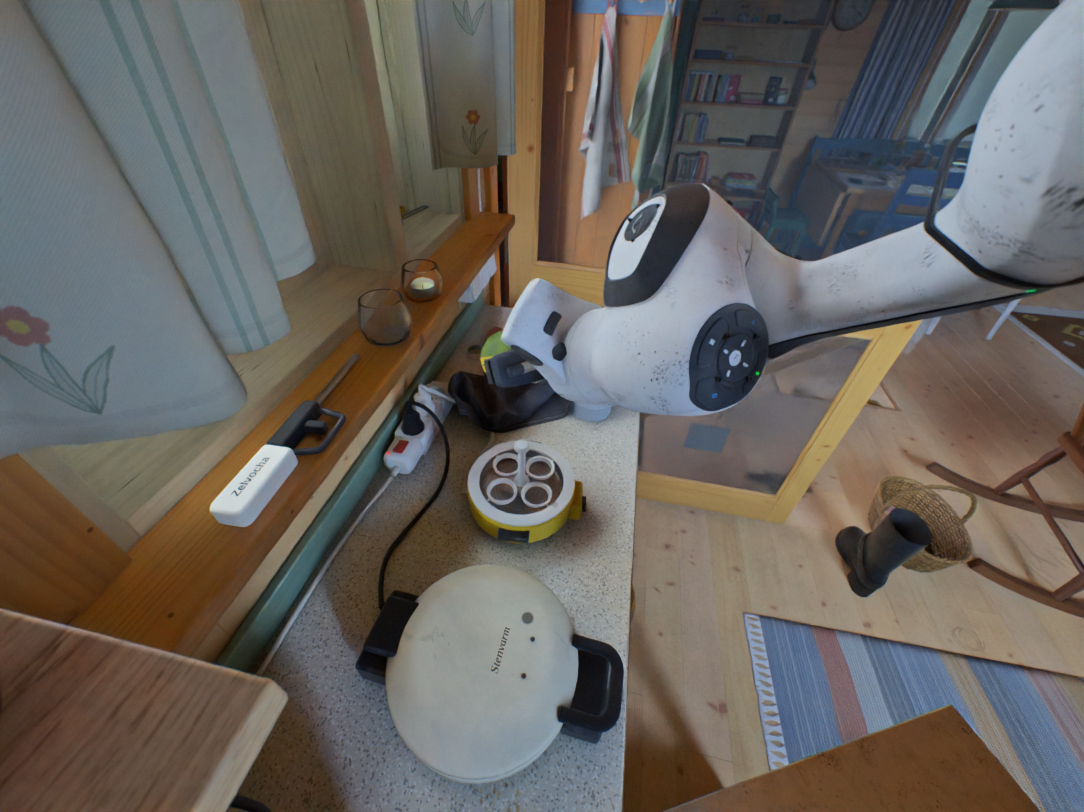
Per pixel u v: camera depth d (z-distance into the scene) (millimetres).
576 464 769
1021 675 1335
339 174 653
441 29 649
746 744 1186
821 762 495
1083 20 151
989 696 1293
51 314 195
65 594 312
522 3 891
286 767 447
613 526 675
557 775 448
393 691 442
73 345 206
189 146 247
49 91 167
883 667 1338
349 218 694
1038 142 163
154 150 238
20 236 176
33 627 198
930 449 2072
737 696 1271
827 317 323
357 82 571
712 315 267
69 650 191
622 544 652
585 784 444
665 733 1198
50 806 154
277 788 434
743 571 1568
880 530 1408
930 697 1281
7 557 277
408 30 784
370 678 484
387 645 472
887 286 285
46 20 199
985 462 2019
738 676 1310
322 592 583
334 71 569
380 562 618
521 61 951
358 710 485
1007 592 1541
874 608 1482
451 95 698
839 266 322
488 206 1125
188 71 238
